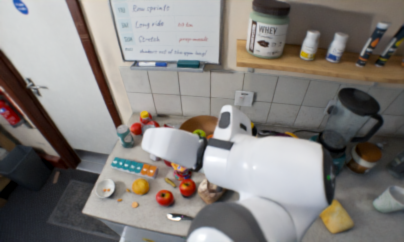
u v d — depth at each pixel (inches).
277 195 8.93
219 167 11.15
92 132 62.30
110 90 42.33
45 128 59.45
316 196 7.64
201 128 39.78
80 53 41.29
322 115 37.42
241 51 26.89
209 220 7.27
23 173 61.29
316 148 8.39
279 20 21.63
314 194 7.66
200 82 37.03
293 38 28.51
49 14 35.34
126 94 42.46
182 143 12.34
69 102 53.73
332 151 28.25
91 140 65.88
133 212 29.18
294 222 8.63
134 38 32.39
